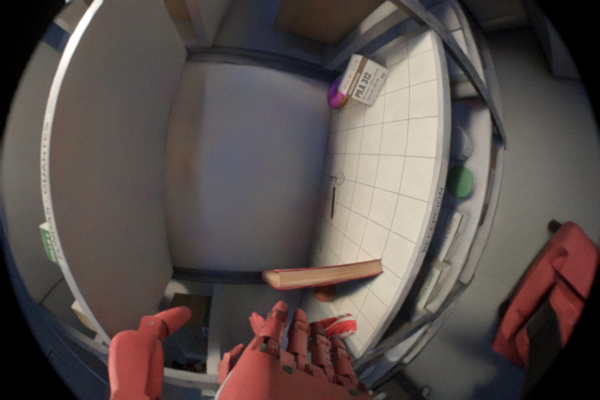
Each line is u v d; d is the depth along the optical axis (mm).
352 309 359
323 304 498
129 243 245
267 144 537
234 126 492
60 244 57
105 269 150
